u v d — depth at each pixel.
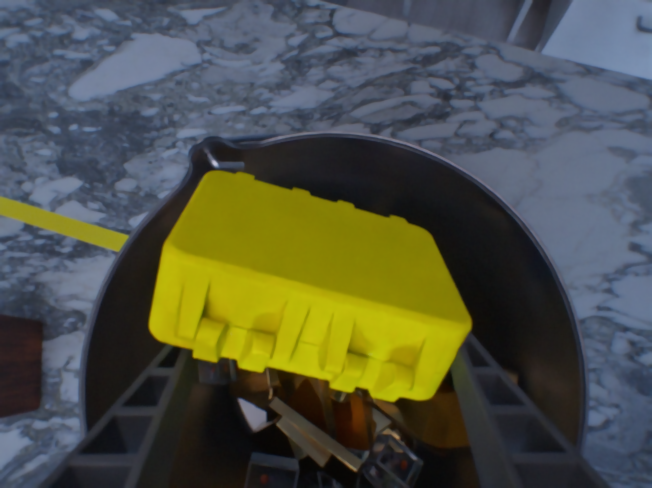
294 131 0.600
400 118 0.594
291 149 0.369
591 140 0.572
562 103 0.585
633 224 0.547
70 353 0.555
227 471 0.433
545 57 0.601
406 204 0.415
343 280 0.148
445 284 0.167
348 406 0.438
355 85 0.609
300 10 0.639
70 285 0.573
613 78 0.588
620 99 0.582
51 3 0.667
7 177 0.611
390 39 0.620
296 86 0.614
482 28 1.494
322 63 0.619
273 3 0.644
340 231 0.179
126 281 0.357
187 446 0.407
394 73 0.609
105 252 0.580
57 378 0.549
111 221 0.588
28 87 0.639
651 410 0.502
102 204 0.594
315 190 0.427
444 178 0.355
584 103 0.584
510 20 1.494
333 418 0.428
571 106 0.584
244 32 0.637
